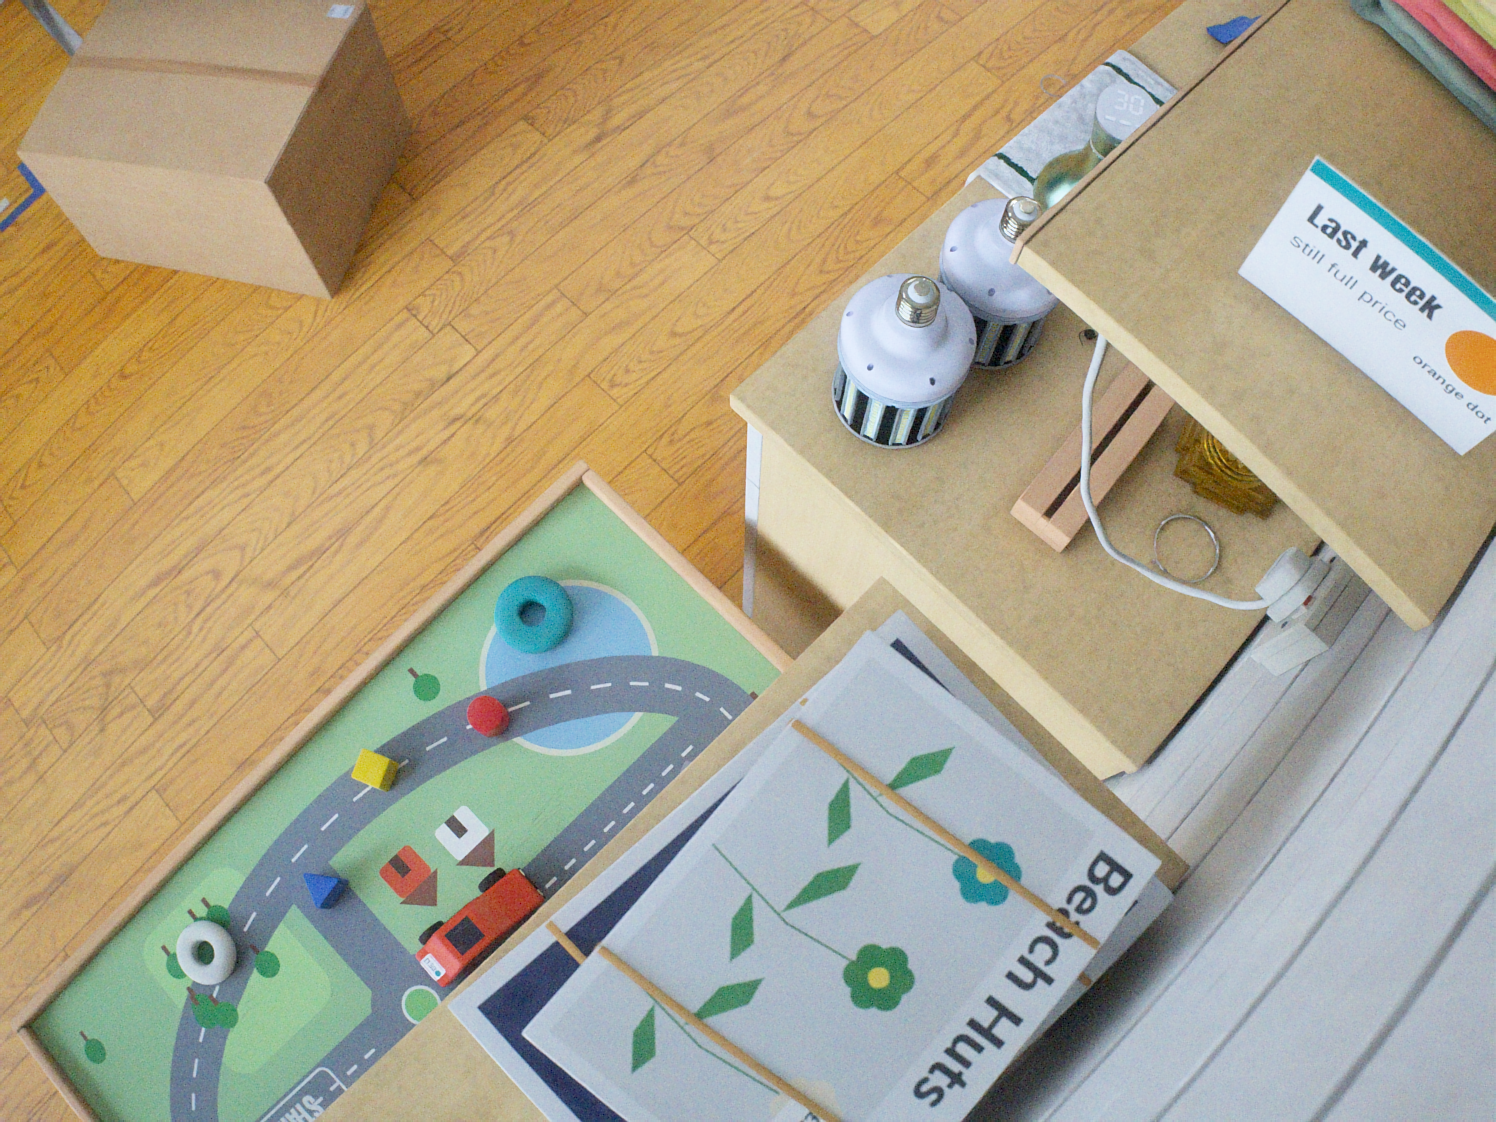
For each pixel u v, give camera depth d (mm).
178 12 1664
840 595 1228
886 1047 464
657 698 1212
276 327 1884
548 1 2080
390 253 1921
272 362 1866
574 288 1900
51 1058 1082
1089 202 568
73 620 1741
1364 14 611
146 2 1675
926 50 2048
